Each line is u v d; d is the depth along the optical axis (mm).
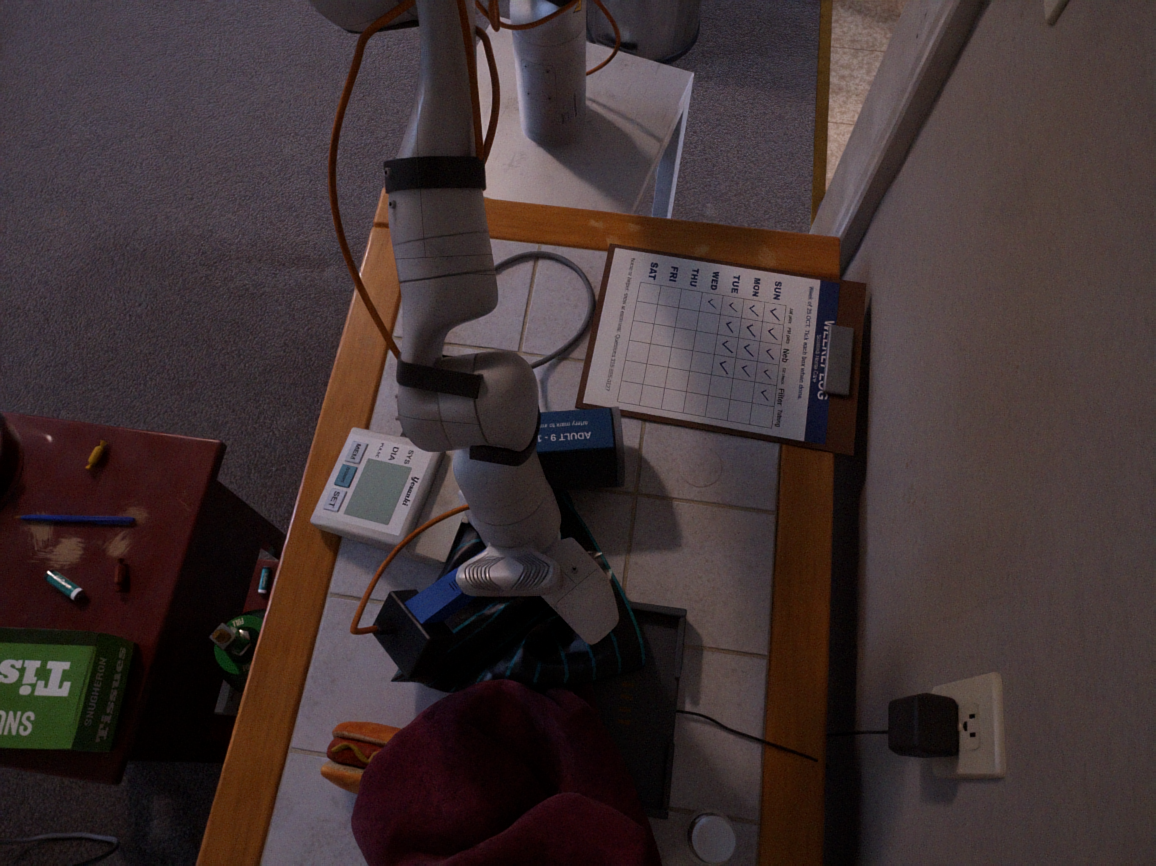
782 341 995
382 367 995
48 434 1049
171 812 1507
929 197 860
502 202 1079
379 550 911
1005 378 631
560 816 754
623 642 834
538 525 711
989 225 698
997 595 599
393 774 761
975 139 753
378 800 755
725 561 902
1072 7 600
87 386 1825
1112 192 516
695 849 768
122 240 1965
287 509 1715
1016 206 650
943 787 648
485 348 1003
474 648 846
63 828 1499
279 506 1718
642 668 850
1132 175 497
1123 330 485
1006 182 675
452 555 863
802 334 998
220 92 2128
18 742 834
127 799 1516
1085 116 561
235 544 1224
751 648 868
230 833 809
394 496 879
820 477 935
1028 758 529
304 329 1870
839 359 977
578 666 812
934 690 675
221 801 820
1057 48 615
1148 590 433
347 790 791
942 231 808
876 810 786
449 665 835
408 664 716
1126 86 516
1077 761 476
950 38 816
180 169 2040
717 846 760
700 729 839
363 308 1024
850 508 1003
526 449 623
